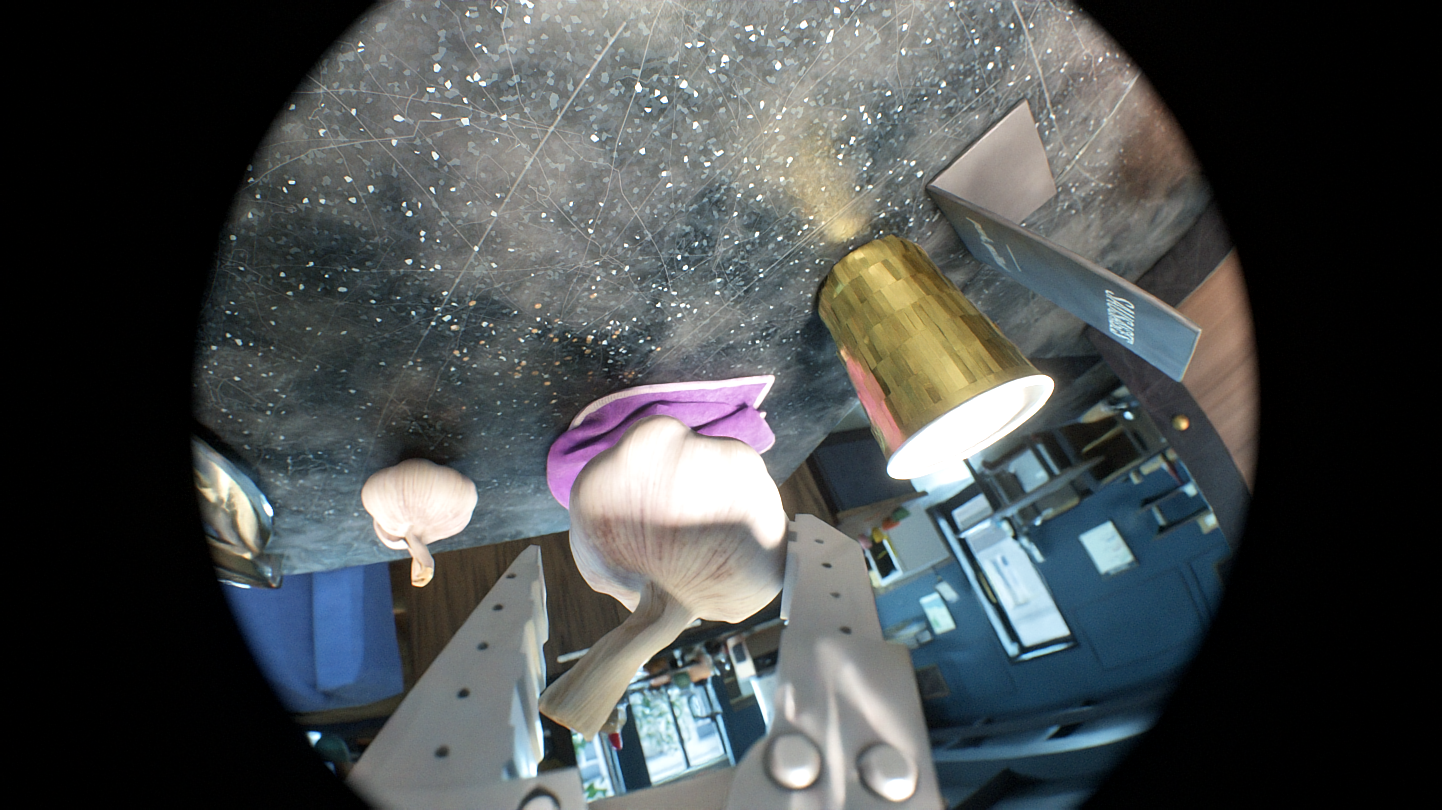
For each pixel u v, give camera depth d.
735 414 0.287
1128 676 4.213
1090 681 4.609
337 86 0.096
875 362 0.195
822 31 0.129
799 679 0.055
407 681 1.800
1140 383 0.363
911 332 0.186
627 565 0.099
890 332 0.191
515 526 0.347
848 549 0.102
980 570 6.153
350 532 0.274
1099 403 0.699
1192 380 0.328
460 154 0.125
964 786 4.347
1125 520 4.311
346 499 0.243
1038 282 0.207
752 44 0.127
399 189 0.126
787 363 0.282
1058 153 0.203
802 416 0.354
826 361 0.296
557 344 0.204
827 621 0.078
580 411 0.249
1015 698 5.483
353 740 1.469
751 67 0.132
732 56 0.128
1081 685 4.703
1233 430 0.299
